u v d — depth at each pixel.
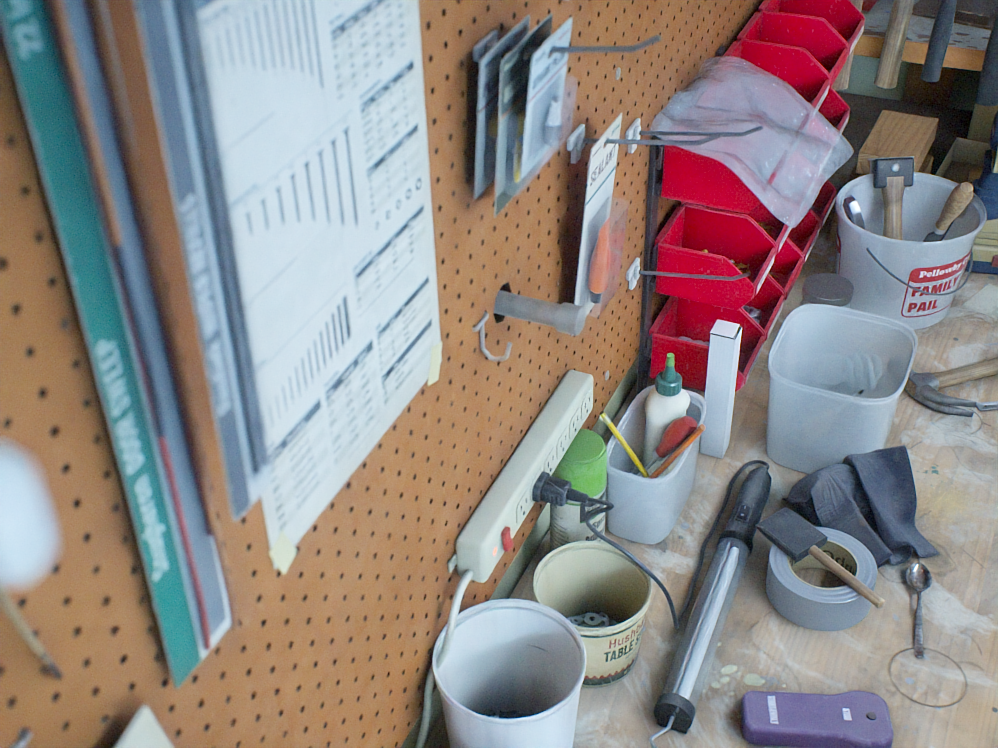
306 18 0.789
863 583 1.468
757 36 1.854
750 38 1.817
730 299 1.636
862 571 1.483
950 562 1.557
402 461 1.087
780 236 1.706
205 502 0.764
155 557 0.758
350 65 0.850
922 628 1.470
